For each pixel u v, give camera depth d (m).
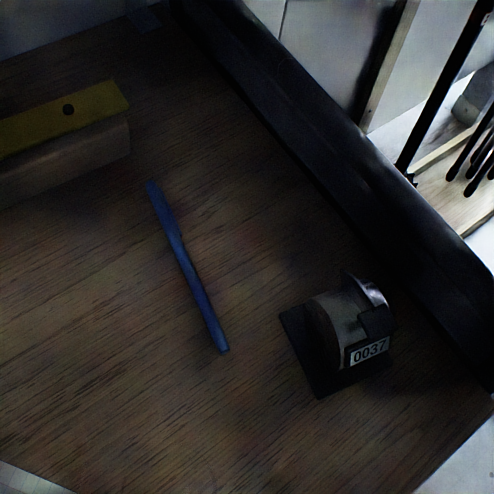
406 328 0.421
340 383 0.387
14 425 0.352
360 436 0.377
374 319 0.341
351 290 0.360
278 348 0.400
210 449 0.360
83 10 0.520
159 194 0.441
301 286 0.427
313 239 0.449
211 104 0.506
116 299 0.402
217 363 0.389
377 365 0.397
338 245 0.450
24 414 0.356
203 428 0.366
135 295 0.406
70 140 0.423
